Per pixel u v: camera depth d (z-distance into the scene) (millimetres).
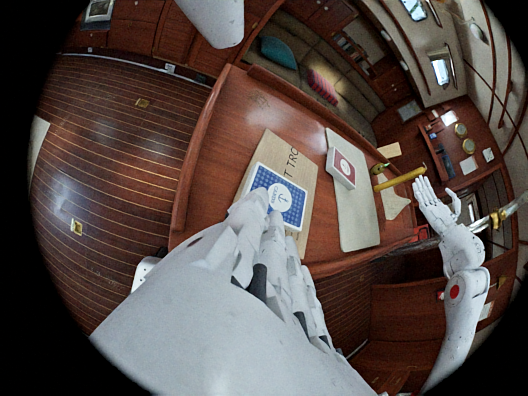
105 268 310
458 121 1050
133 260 451
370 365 560
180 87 945
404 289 1134
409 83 1495
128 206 534
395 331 911
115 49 475
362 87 1641
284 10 959
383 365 483
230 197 191
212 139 203
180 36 660
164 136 783
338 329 967
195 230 150
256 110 277
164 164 741
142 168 645
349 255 290
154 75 811
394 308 1104
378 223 425
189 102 963
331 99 1369
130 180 579
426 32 599
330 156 342
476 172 829
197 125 166
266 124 279
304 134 340
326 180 328
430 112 1364
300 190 236
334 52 1292
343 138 453
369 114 2004
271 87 334
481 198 1364
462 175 979
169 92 874
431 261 2008
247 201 61
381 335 1006
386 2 528
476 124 834
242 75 291
